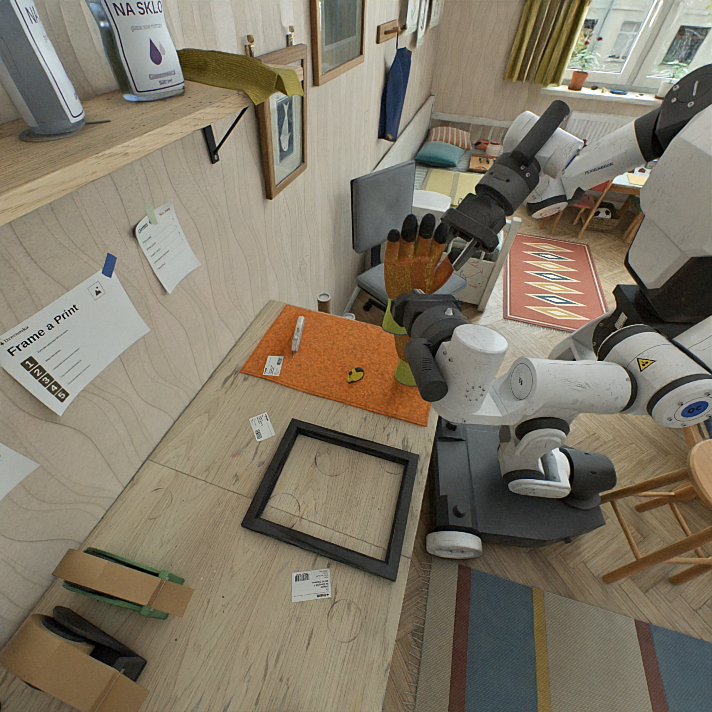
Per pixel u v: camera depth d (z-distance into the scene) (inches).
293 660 21.70
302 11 35.62
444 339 18.37
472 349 15.30
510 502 51.11
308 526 26.96
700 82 23.26
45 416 20.83
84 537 26.02
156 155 23.57
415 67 92.08
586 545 53.45
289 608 23.47
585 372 17.05
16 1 11.50
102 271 21.95
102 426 25.05
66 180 12.31
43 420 20.78
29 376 19.26
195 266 29.56
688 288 22.08
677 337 17.67
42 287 18.85
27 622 19.21
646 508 54.52
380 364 37.94
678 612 47.96
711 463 37.91
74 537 25.13
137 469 29.69
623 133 27.18
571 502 50.52
